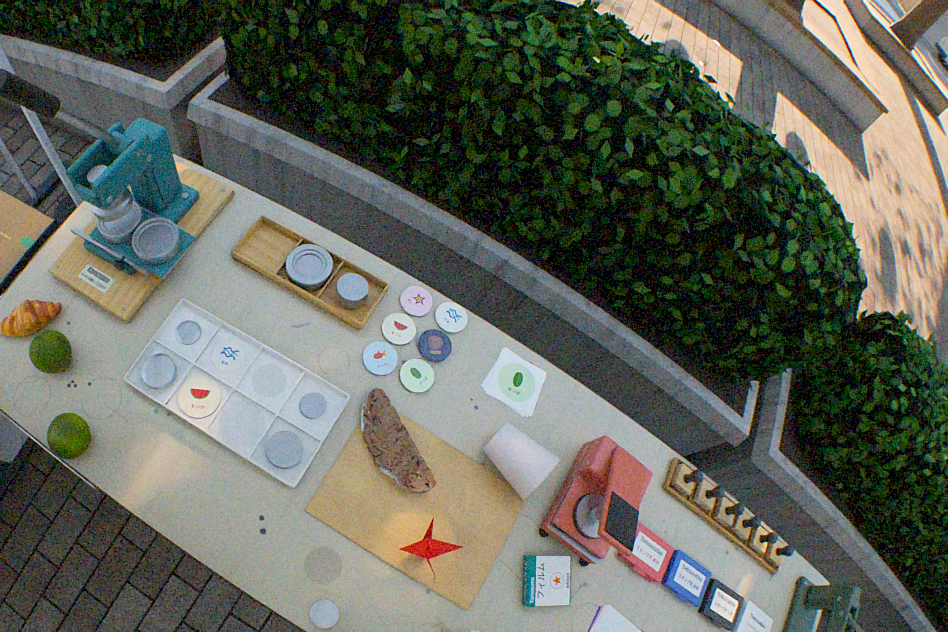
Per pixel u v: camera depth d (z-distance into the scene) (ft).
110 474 2.542
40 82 5.062
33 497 4.752
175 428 2.613
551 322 4.150
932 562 2.654
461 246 3.983
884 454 2.633
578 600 2.441
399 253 4.623
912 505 2.623
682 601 2.439
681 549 2.515
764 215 2.249
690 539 2.530
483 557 2.481
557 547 2.510
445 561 2.473
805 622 2.327
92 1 3.656
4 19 4.363
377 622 2.401
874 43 11.229
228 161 4.778
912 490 2.512
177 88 4.317
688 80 2.555
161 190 2.629
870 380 2.632
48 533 4.660
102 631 4.451
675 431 4.223
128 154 2.205
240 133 4.225
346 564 2.469
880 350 2.603
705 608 2.378
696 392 3.617
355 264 2.801
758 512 4.242
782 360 2.956
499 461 2.460
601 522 2.073
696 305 3.095
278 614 2.402
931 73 9.987
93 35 4.018
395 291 2.846
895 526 2.921
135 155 2.252
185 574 4.620
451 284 4.571
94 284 2.732
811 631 2.311
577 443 2.656
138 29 3.866
